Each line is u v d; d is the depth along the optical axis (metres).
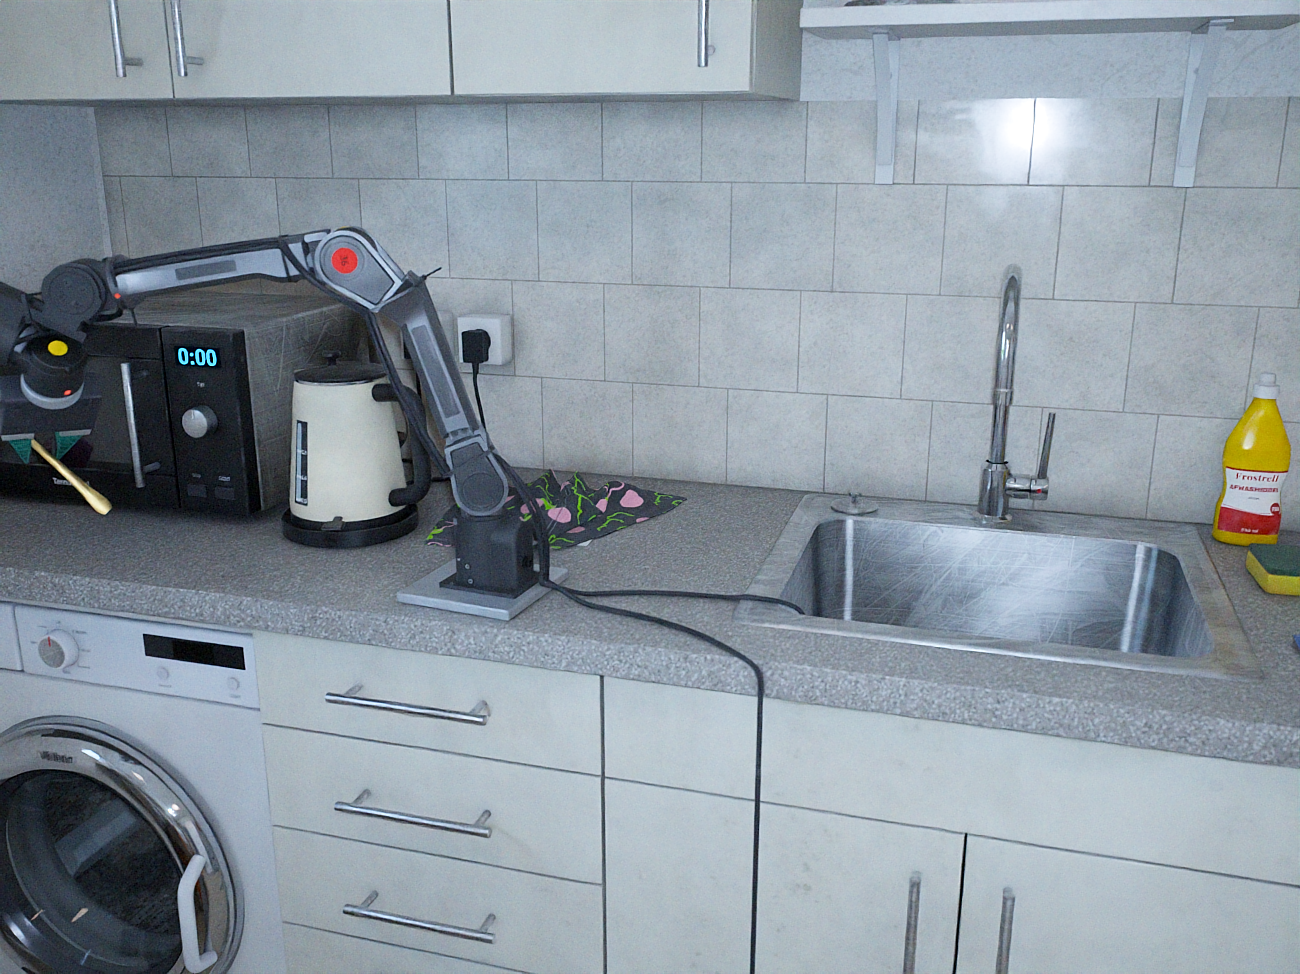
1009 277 1.425
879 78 1.525
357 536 1.537
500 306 1.852
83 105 1.860
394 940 1.504
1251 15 1.289
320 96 1.494
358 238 1.227
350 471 1.530
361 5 1.445
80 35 1.568
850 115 1.625
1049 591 1.600
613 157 1.736
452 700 1.379
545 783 1.372
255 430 1.619
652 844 1.352
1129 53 1.513
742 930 1.348
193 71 1.534
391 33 1.443
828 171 1.653
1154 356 1.595
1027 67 1.551
